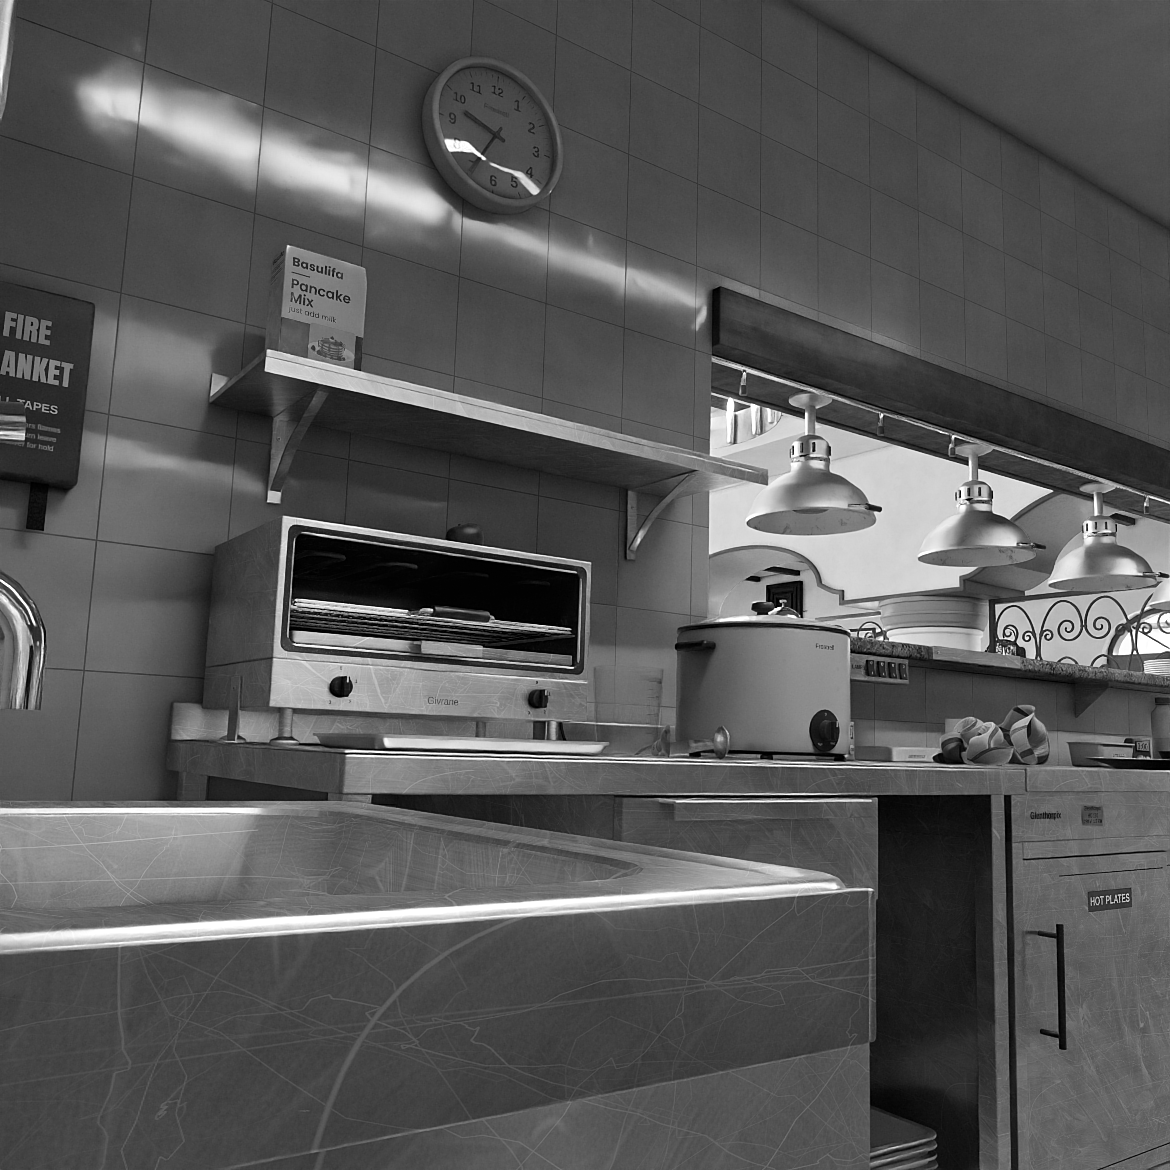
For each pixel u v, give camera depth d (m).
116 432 1.665
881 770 1.561
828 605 13.598
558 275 2.193
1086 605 10.767
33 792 1.550
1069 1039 1.825
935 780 1.630
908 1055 1.897
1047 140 3.264
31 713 1.559
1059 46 2.829
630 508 2.235
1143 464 3.458
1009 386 3.100
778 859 1.434
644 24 2.403
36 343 1.571
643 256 2.332
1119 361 3.484
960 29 2.778
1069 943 1.851
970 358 3.001
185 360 1.738
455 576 1.787
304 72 1.909
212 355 1.764
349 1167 0.228
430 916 0.243
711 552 11.024
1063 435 3.196
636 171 2.345
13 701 0.366
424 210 2.025
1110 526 3.454
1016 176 3.235
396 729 1.871
